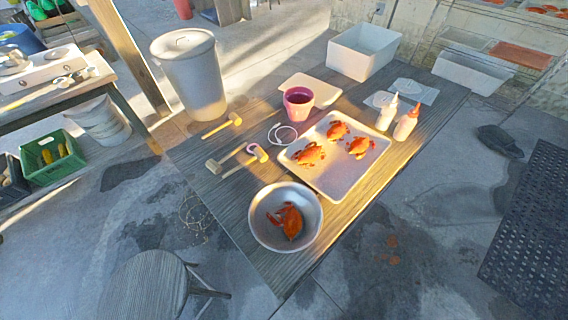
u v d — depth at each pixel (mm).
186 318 1245
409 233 1498
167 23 3743
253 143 956
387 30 1277
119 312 805
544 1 1815
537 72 2064
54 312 1279
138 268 894
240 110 1106
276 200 775
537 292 1268
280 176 861
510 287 1287
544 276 1320
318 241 706
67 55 1383
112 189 1775
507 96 2106
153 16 3947
